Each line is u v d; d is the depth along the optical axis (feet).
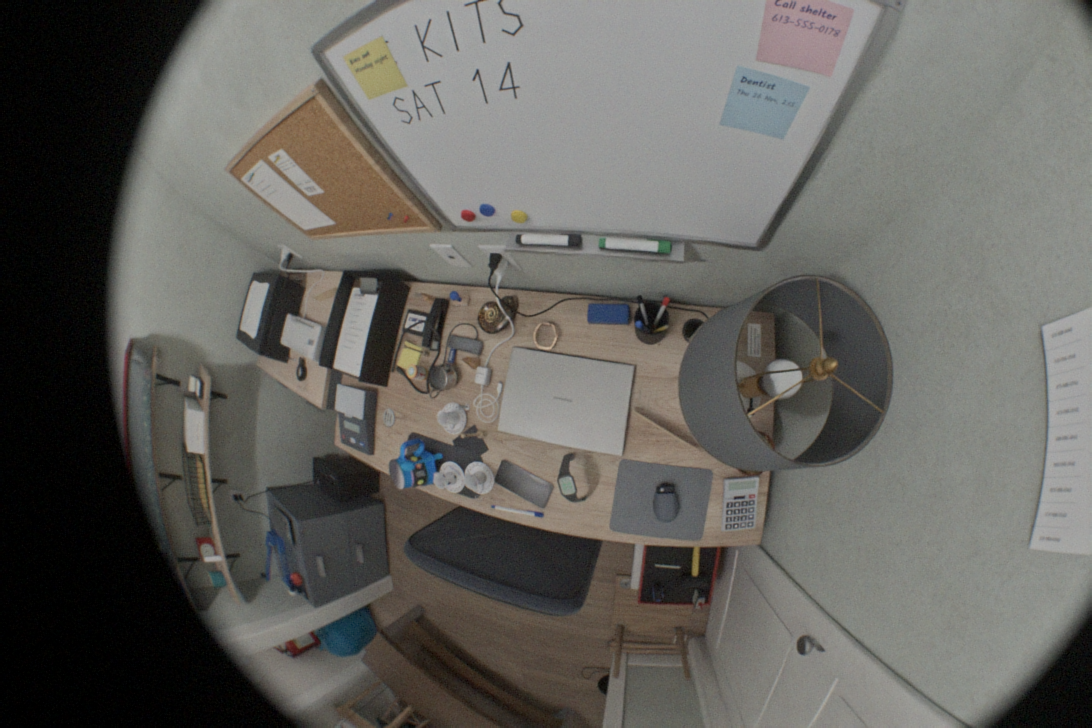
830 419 1.411
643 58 0.724
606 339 2.547
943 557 0.544
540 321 2.592
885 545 0.903
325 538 2.156
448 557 1.372
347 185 1.205
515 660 2.973
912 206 1.092
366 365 2.071
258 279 1.963
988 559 0.333
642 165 1.190
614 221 1.607
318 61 0.429
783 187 1.193
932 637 0.336
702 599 2.729
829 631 0.899
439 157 1.121
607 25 0.618
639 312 2.399
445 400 2.354
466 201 1.464
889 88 0.629
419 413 2.303
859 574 0.978
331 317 2.170
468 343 2.460
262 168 0.793
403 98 0.769
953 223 0.829
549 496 2.113
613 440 2.232
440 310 2.536
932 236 0.970
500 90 0.824
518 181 1.317
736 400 0.937
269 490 1.768
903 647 0.428
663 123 0.970
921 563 0.638
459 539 1.596
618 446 2.217
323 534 2.149
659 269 2.200
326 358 2.091
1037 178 0.351
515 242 1.704
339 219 1.550
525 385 2.355
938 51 0.410
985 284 0.670
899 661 0.386
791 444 2.226
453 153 1.107
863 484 1.242
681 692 2.210
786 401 2.472
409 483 1.784
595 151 1.128
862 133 0.848
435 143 1.034
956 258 0.827
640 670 2.765
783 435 2.409
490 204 1.495
